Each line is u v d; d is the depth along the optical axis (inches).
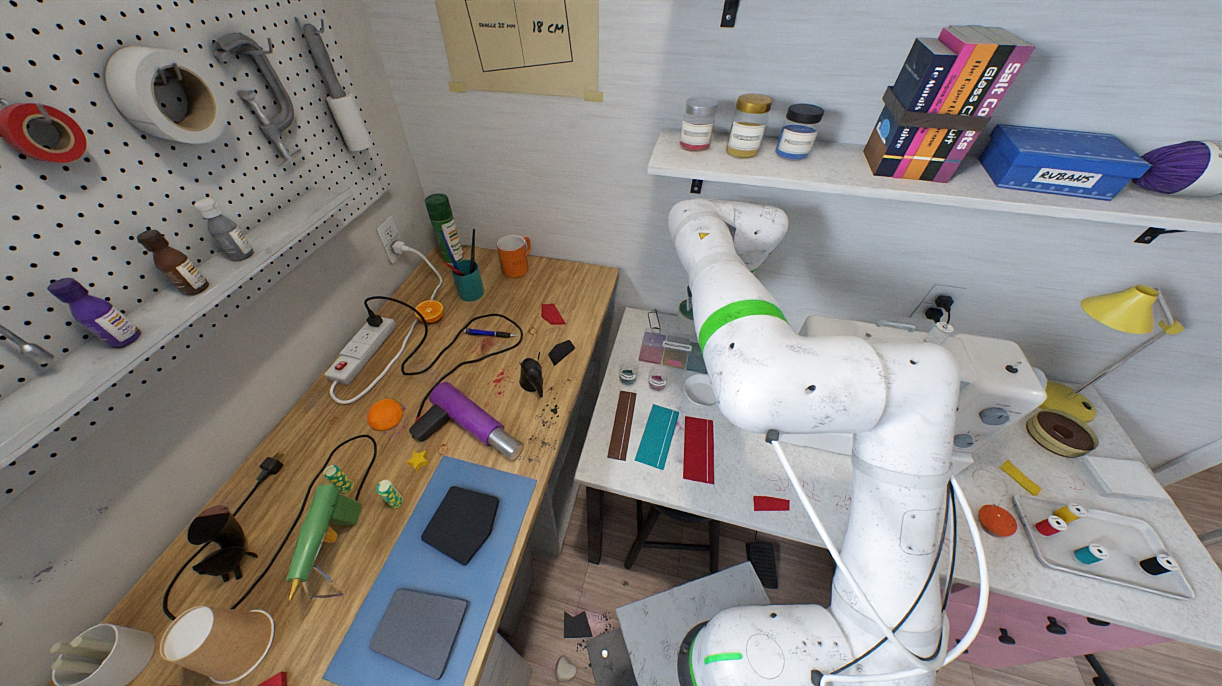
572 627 54.10
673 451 39.13
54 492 22.94
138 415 26.04
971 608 38.29
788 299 46.40
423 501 30.29
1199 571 31.52
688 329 47.54
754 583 32.65
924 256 39.06
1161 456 47.90
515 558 27.63
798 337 20.65
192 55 24.64
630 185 41.88
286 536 28.68
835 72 31.21
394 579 26.84
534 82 37.36
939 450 19.58
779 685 21.04
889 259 40.15
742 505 35.56
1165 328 33.85
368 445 33.58
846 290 43.71
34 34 18.85
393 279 47.03
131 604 26.23
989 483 36.46
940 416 19.31
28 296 20.12
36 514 22.40
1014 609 36.19
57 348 21.41
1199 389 41.04
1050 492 35.82
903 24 28.41
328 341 39.61
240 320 31.13
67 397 19.28
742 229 31.86
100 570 25.60
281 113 29.75
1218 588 30.74
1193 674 49.97
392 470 32.07
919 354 19.78
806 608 24.09
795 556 59.65
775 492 36.28
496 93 39.00
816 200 38.10
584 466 38.27
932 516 20.31
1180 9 24.79
